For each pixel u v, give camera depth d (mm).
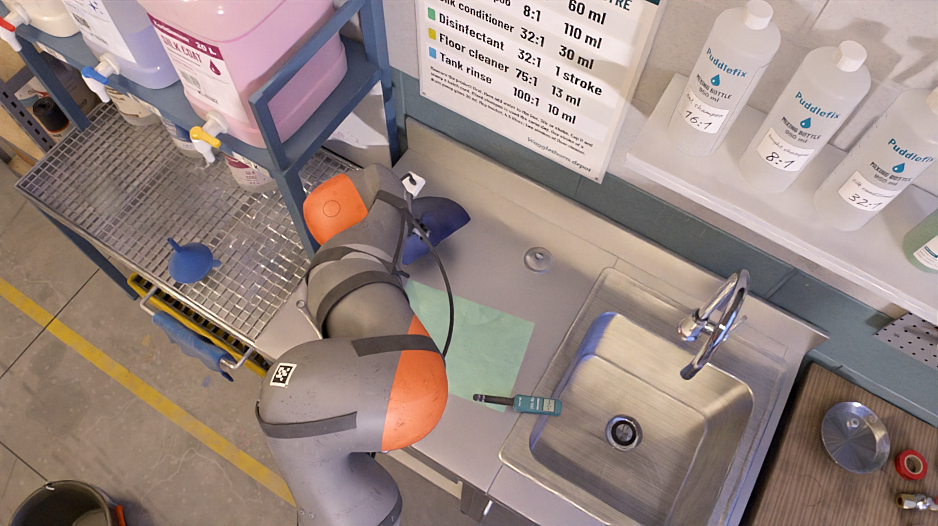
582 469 1491
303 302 1396
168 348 2262
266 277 1628
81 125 1757
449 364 1354
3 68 1591
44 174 1719
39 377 2198
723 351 1382
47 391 2177
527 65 1149
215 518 2019
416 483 2089
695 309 1338
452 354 1363
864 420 1332
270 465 2099
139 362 2236
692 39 930
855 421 1325
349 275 860
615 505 1457
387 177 1029
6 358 2223
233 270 1596
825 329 1296
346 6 1139
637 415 1551
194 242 1616
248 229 1687
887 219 882
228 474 2081
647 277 1457
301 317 1390
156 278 1575
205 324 2192
